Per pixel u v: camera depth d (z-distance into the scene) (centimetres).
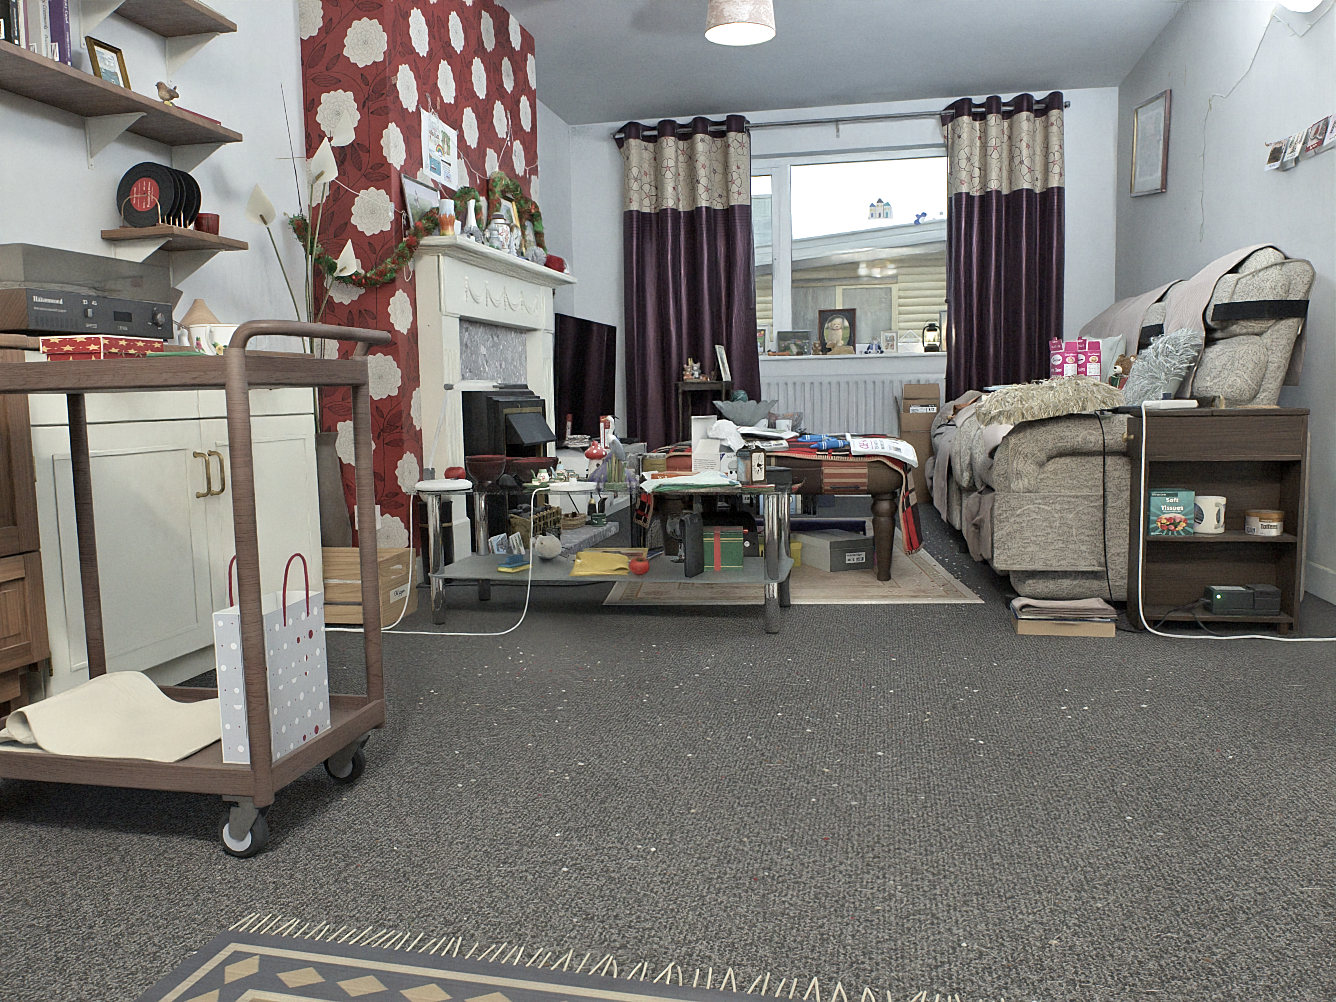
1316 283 325.3
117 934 130.5
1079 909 132.4
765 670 250.6
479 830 161.0
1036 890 137.8
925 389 608.4
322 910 136.3
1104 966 119.1
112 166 271.1
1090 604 281.3
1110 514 297.4
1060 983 115.9
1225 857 145.8
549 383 498.7
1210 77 430.4
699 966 121.3
